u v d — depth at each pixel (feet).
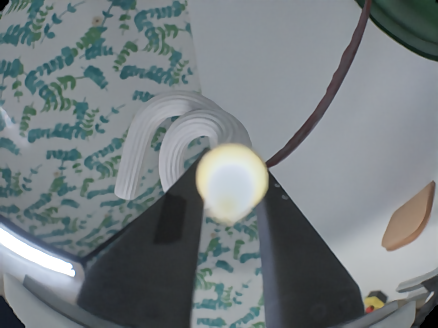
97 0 0.883
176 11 1.353
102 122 1.504
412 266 0.877
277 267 0.178
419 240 0.783
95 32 1.033
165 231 0.190
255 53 1.213
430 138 0.562
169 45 1.526
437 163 0.559
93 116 1.410
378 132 0.831
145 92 1.651
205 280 2.090
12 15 0.389
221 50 1.450
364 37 0.623
